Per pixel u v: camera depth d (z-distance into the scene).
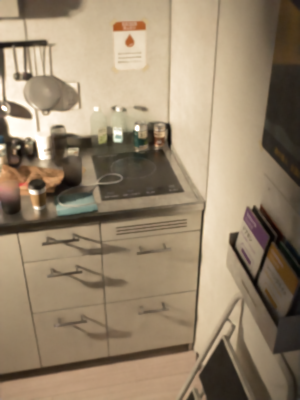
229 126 1.533
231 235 1.390
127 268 1.980
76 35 2.027
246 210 1.336
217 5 1.503
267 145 1.266
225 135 1.578
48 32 1.998
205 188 1.845
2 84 2.069
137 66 2.147
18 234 1.812
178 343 2.279
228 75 1.493
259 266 1.258
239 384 1.447
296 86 1.083
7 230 1.759
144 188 1.963
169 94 2.248
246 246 1.330
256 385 1.549
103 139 2.199
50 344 2.112
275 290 1.171
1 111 2.102
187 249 1.993
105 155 2.212
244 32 1.336
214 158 1.717
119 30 2.052
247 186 1.439
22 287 1.920
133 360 2.306
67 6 1.962
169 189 1.957
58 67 2.080
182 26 1.912
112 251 1.919
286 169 1.175
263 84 1.253
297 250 1.163
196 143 1.898
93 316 2.079
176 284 2.081
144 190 1.950
